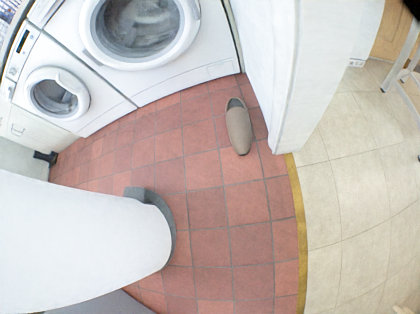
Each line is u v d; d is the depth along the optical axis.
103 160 0.865
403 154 0.252
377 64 0.335
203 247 0.530
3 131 0.537
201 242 0.538
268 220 0.476
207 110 0.670
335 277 0.313
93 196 0.367
